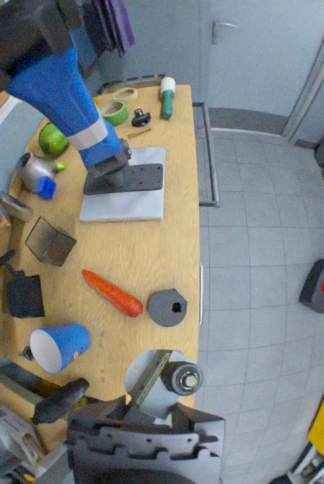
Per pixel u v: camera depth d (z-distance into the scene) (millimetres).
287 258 1166
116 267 368
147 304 342
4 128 347
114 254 376
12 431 123
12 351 323
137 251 373
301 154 1402
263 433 750
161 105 499
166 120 474
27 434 135
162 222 386
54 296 361
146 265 364
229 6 390
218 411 895
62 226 408
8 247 411
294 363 936
